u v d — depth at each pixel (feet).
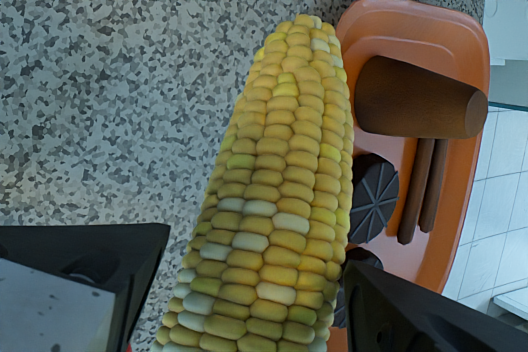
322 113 0.368
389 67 0.787
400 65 0.771
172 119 0.774
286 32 0.445
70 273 0.252
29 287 0.204
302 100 0.372
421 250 1.010
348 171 0.348
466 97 0.619
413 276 1.020
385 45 0.863
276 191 0.338
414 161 0.933
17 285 0.205
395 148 0.914
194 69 0.771
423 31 0.867
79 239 0.305
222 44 0.777
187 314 0.328
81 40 0.721
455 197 0.979
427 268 1.017
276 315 0.289
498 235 5.991
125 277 0.241
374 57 0.844
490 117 5.460
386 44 0.863
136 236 0.340
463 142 0.963
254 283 0.310
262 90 0.399
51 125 0.729
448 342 0.187
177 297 0.362
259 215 0.335
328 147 0.347
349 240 0.849
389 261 0.975
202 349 0.306
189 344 0.314
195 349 0.310
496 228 5.943
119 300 0.216
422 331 0.183
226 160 0.397
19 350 0.166
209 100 0.786
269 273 0.305
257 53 0.451
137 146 0.766
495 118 5.501
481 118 0.627
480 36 0.894
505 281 6.269
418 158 0.916
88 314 0.188
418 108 0.701
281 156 0.355
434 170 0.934
